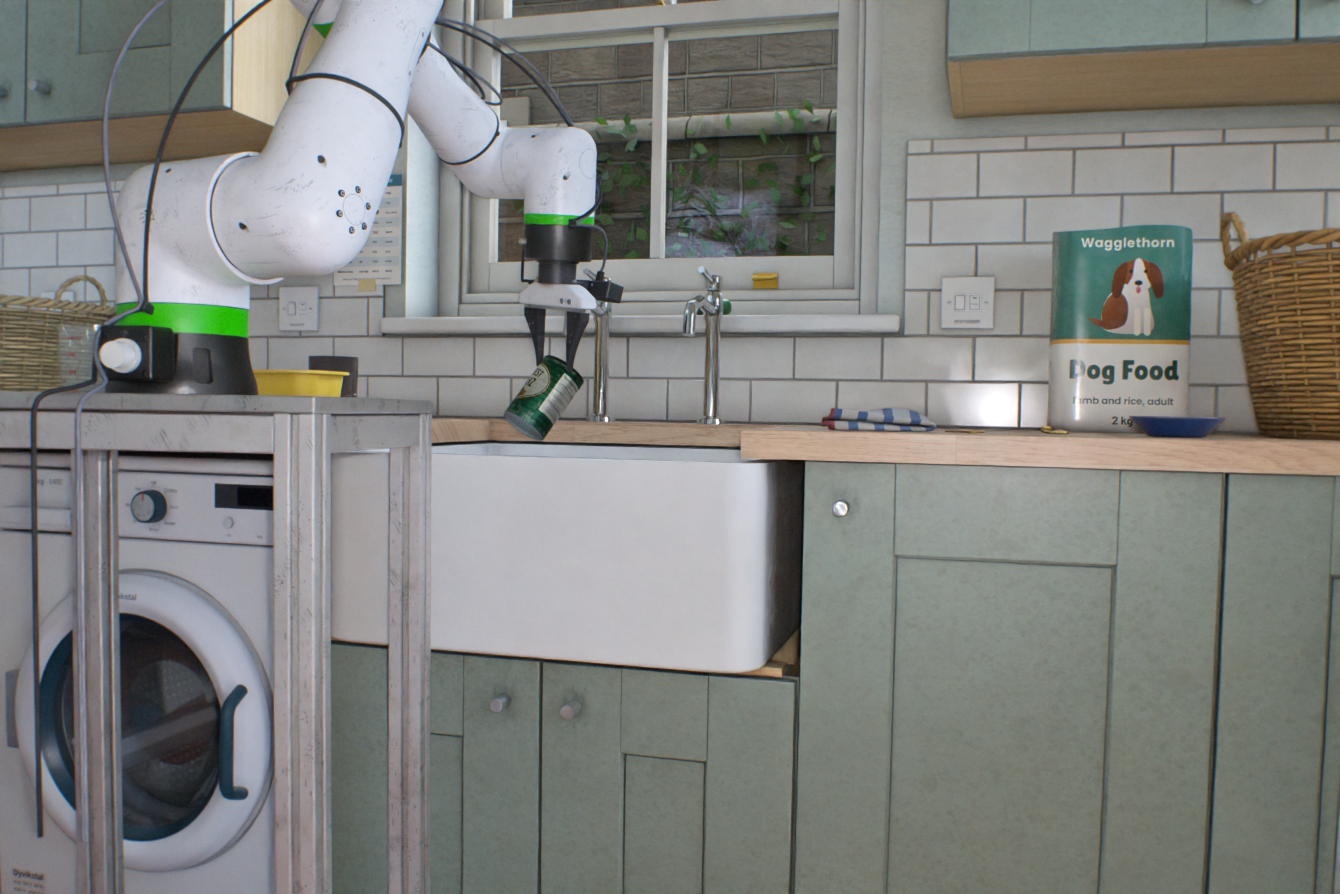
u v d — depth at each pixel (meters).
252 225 1.076
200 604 1.600
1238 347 1.750
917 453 1.295
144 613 1.605
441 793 1.520
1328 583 1.213
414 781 1.340
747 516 1.336
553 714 1.463
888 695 1.347
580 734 1.454
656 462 1.353
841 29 2.063
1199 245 1.760
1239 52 1.481
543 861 1.475
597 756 1.449
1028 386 1.838
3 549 1.725
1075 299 1.666
